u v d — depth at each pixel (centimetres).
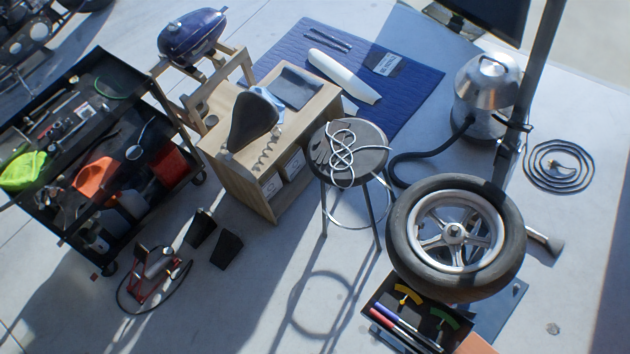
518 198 250.3
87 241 248.7
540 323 217.5
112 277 268.9
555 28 120.6
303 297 243.6
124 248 277.2
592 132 262.1
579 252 230.6
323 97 248.8
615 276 222.0
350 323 232.8
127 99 218.0
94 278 259.9
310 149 212.2
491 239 152.3
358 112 296.0
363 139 209.8
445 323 176.1
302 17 349.9
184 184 274.4
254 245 263.5
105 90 230.0
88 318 258.6
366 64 314.5
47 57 378.4
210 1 380.1
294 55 331.0
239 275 256.0
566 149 258.8
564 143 261.7
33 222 298.7
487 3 291.9
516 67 238.7
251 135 234.1
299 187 270.4
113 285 266.2
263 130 232.5
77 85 235.5
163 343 244.1
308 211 268.3
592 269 225.4
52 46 387.3
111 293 263.9
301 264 253.0
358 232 256.5
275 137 241.0
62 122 224.0
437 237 156.0
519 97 139.7
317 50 324.8
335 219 262.9
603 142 257.9
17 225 299.7
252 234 267.2
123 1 401.3
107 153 252.8
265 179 258.8
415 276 146.4
